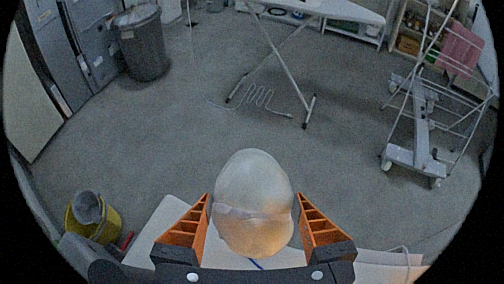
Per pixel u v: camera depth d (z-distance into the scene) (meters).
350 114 1.718
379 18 1.052
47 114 1.320
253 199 0.150
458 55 0.979
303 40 2.521
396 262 0.295
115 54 1.944
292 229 0.168
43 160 1.242
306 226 0.129
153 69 1.929
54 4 1.124
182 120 1.667
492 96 0.861
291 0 1.125
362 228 1.048
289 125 1.646
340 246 0.103
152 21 1.637
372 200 1.177
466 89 1.793
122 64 2.077
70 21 1.328
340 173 1.346
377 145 1.488
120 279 0.171
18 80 0.960
